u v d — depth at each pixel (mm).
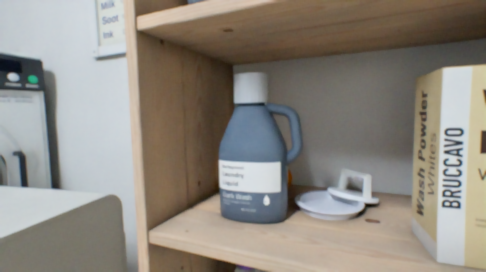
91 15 881
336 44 500
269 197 424
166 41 452
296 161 659
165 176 455
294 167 663
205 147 576
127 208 920
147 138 414
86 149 981
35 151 953
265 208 426
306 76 631
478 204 298
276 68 659
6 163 832
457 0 312
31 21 1044
